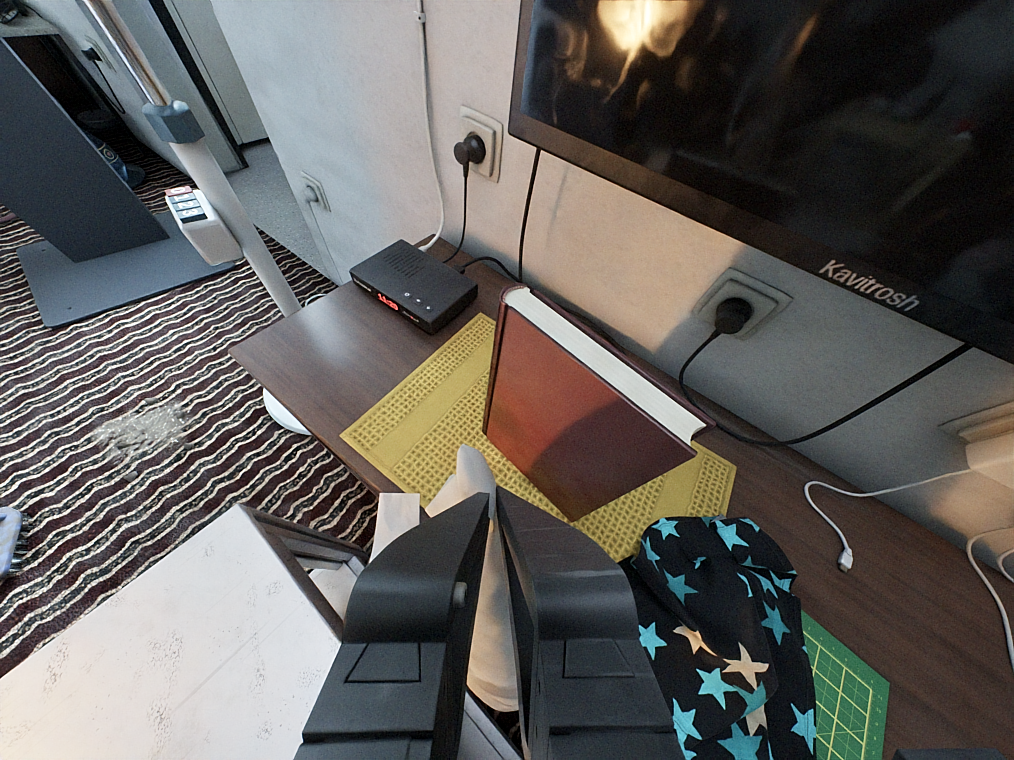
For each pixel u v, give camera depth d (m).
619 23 0.244
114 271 1.139
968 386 0.338
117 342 1.006
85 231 1.103
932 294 0.237
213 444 0.875
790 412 0.472
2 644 0.631
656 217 0.412
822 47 0.198
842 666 0.336
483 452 0.413
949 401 0.355
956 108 0.185
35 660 0.274
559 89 0.295
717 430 0.479
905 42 0.182
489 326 0.533
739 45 0.217
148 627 0.293
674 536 0.375
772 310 0.390
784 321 0.401
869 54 0.191
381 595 0.060
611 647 0.058
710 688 0.307
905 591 0.387
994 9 0.163
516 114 0.332
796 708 0.311
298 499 0.827
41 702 0.262
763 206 0.261
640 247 0.449
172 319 1.075
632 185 0.309
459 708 0.077
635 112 0.272
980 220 0.204
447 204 0.619
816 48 0.200
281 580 0.322
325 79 0.604
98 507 0.768
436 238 0.607
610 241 0.469
